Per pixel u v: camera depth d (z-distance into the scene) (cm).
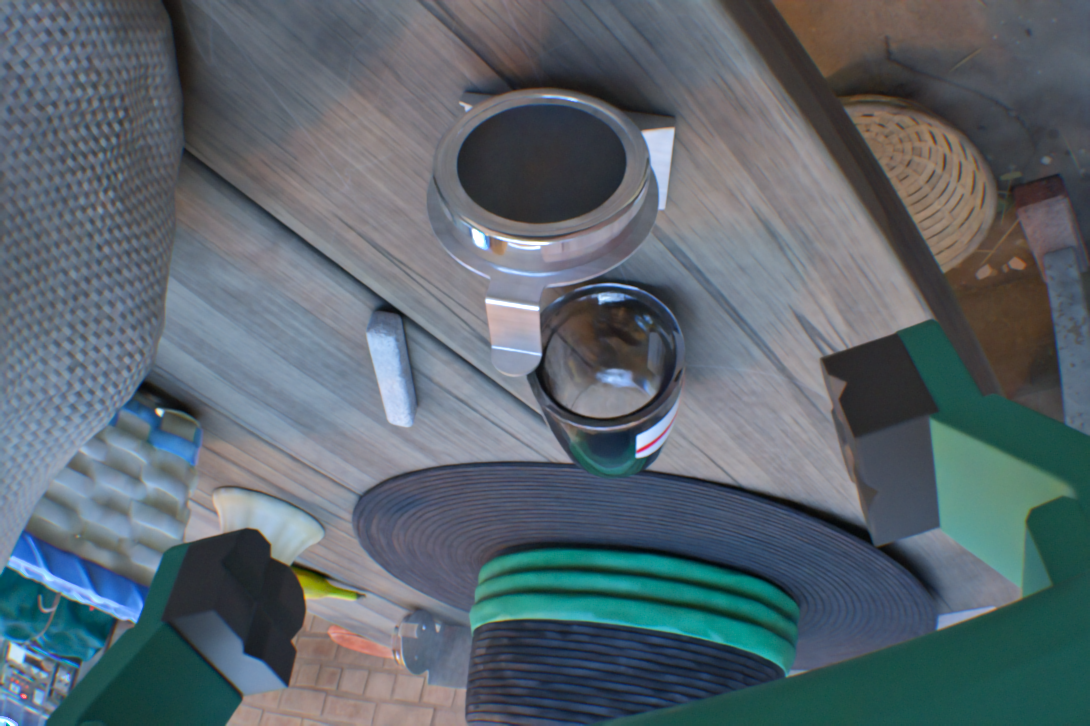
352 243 29.4
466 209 18.7
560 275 19.1
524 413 37.4
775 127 21.3
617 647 44.7
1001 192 144.3
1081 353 130.0
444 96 22.8
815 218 23.8
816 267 25.5
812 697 5.5
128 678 9.7
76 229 18.6
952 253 145.2
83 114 17.8
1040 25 111.6
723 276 26.9
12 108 15.9
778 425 33.9
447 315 32.1
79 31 16.6
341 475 48.4
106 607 48.3
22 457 18.8
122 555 38.5
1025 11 110.6
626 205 18.6
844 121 23.6
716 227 25.0
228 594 10.6
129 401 41.7
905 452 8.6
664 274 27.4
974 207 137.7
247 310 34.7
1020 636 5.1
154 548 40.1
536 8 19.7
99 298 19.7
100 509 38.2
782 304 27.4
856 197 22.9
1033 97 124.3
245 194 28.7
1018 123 130.1
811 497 38.8
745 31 19.4
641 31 19.7
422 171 25.6
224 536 11.4
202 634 10.5
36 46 15.8
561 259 18.8
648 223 19.8
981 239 137.2
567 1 19.4
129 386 21.5
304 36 21.7
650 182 20.5
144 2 18.9
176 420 43.6
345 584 70.2
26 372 17.8
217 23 21.7
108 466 39.3
